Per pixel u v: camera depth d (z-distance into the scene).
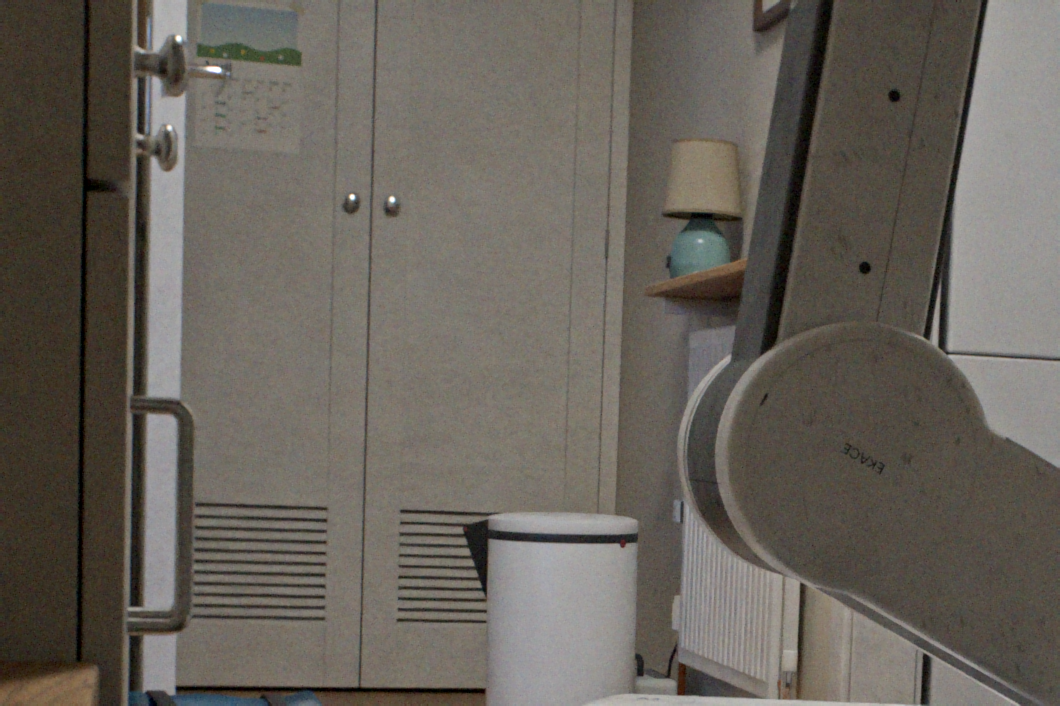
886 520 1.227
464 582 4.701
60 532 0.952
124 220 0.949
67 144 0.937
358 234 4.552
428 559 4.674
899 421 1.222
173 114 2.726
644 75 4.574
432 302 4.620
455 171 4.607
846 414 1.215
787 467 1.211
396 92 4.547
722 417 1.242
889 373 1.218
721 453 1.223
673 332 4.291
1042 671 1.256
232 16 4.436
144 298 2.913
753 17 3.685
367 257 4.563
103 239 0.947
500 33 4.607
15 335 0.938
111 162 0.945
